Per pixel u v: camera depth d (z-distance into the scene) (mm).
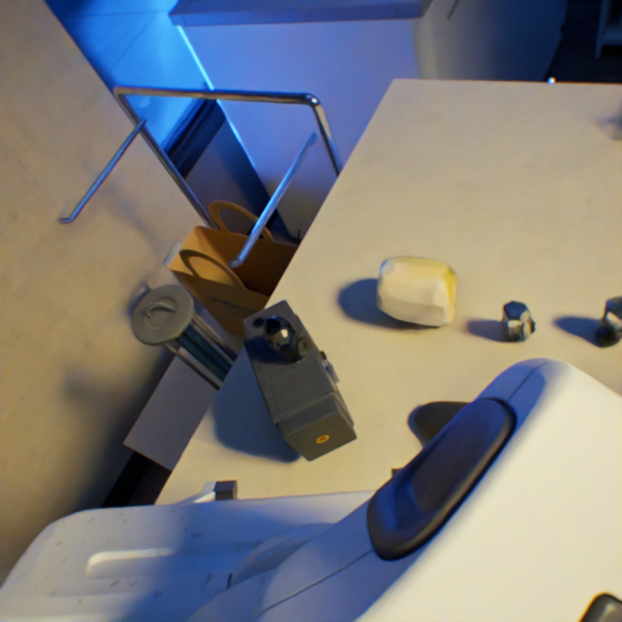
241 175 1864
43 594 146
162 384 1162
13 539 1340
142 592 143
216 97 754
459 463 84
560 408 77
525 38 1529
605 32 1818
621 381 471
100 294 1362
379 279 534
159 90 807
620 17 1828
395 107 738
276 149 1495
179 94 789
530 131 638
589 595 74
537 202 588
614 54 1850
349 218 670
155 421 1122
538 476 75
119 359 1474
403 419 522
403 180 670
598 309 509
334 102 1237
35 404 1289
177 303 673
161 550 169
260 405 585
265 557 141
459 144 667
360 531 91
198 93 768
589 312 510
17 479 1303
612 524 76
